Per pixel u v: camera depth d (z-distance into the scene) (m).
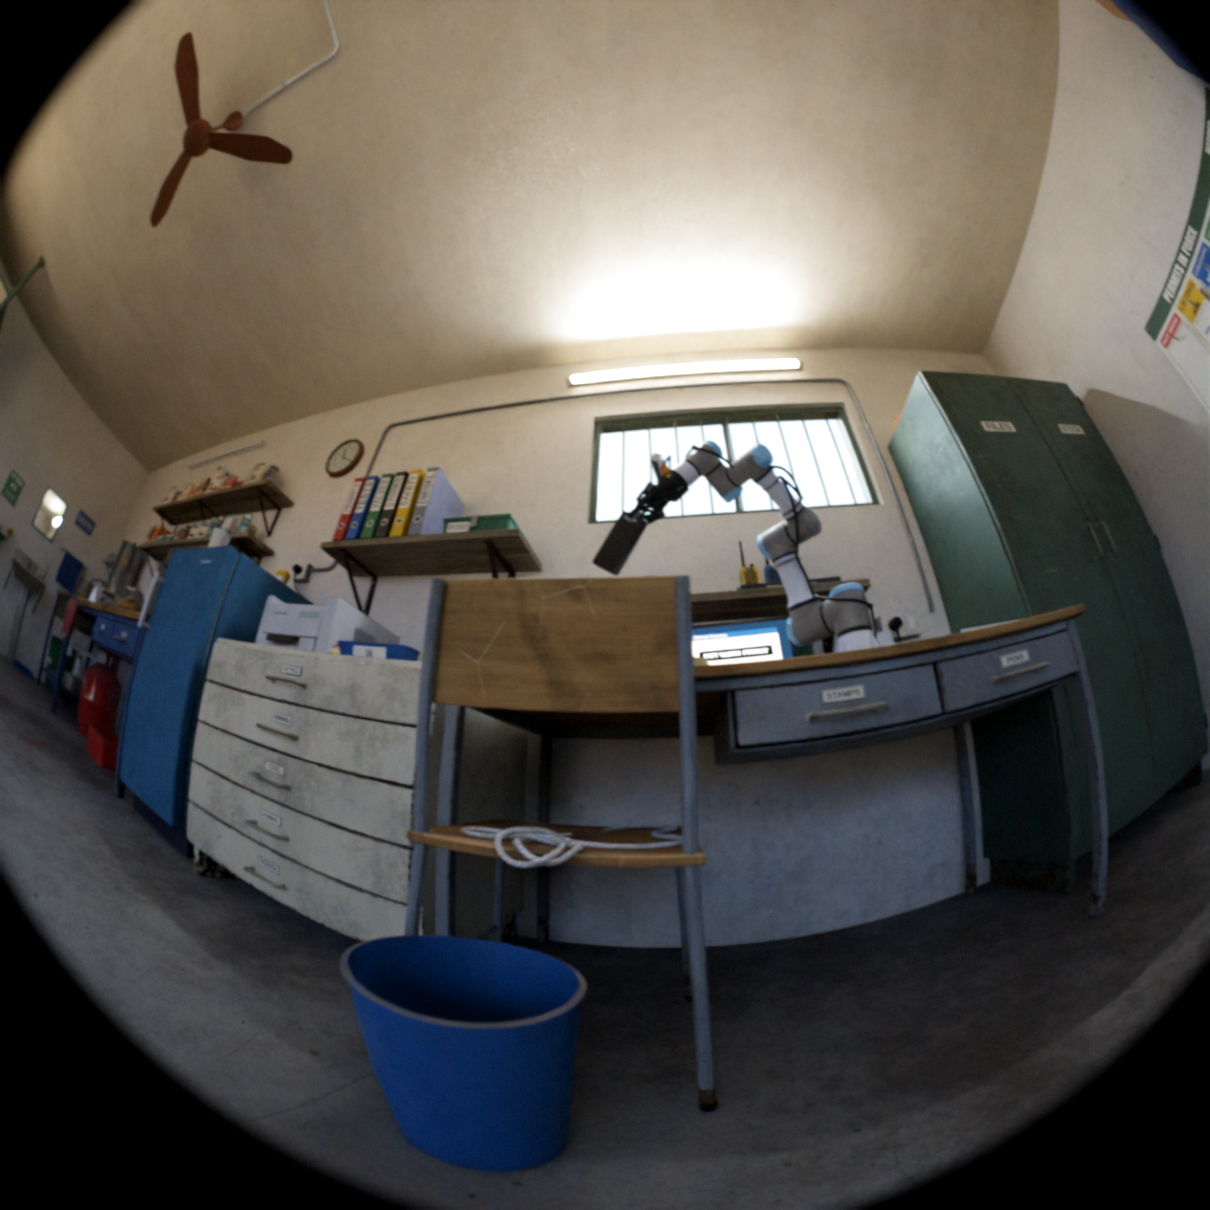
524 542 1.494
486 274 1.854
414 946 0.351
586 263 1.840
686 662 0.590
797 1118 0.149
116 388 1.867
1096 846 0.391
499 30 0.885
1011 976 0.287
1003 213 1.329
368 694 0.832
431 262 1.762
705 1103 0.213
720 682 0.746
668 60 1.044
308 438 2.385
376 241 1.615
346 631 1.161
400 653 0.954
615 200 1.579
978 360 2.073
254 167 1.090
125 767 0.680
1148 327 0.798
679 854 0.477
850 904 0.907
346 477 2.113
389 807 0.694
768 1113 0.174
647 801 1.189
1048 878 0.556
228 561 1.127
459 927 0.676
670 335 2.193
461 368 2.329
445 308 1.991
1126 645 0.745
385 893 0.589
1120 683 0.696
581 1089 0.262
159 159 0.750
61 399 1.496
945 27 0.641
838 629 0.979
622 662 0.614
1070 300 1.239
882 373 2.057
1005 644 0.681
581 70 1.077
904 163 1.279
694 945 0.396
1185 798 0.398
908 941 0.641
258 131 0.943
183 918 0.310
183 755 0.762
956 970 0.411
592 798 1.209
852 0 0.682
